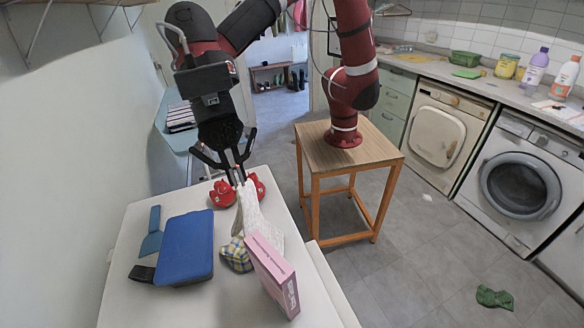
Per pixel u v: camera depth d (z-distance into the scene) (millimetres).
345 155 977
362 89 678
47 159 485
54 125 536
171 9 328
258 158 2267
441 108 1515
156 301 430
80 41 736
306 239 1460
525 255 1158
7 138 367
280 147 2416
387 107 2049
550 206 936
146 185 1074
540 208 1015
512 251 1243
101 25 934
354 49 584
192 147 342
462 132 1378
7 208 334
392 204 1661
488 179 1283
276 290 325
